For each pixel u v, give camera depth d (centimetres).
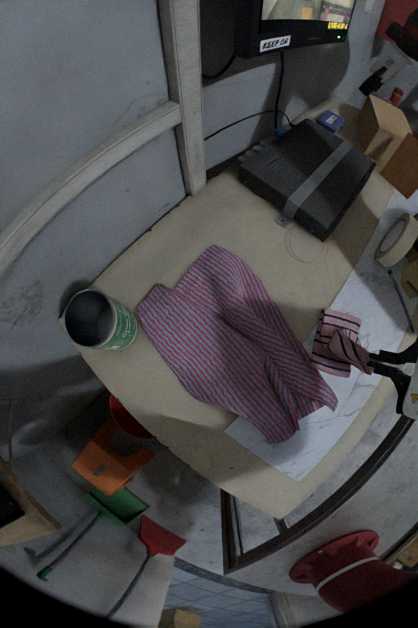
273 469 26.7
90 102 18.2
